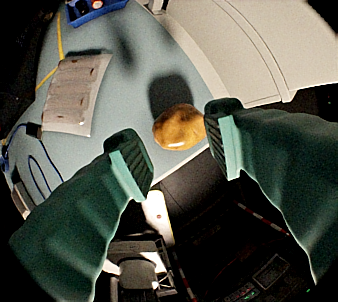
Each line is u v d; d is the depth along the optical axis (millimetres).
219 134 53
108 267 308
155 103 199
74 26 98
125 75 177
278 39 99
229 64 257
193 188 1119
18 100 60
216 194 1216
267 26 94
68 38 111
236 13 117
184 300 737
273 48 124
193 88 218
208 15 170
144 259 360
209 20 183
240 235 1522
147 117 197
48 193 139
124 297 134
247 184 1373
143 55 181
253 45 159
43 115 110
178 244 1100
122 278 231
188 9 186
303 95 661
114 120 181
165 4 348
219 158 70
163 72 197
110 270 311
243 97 293
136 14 155
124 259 332
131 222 684
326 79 56
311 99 568
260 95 237
